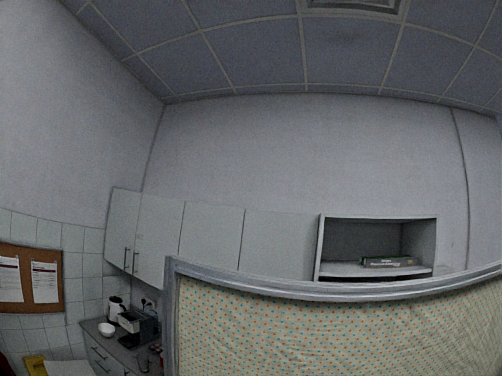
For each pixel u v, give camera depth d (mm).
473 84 816
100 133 1160
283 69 1304
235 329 448
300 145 1388
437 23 588
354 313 393
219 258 947
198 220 1037
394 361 295
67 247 836
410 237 902
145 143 1653
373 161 1225
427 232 727
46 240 681
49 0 409
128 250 1092
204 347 441
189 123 1700
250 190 1377
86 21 760
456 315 276
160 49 1152
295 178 1327
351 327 381
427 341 283
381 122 1286
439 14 530
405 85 1154
